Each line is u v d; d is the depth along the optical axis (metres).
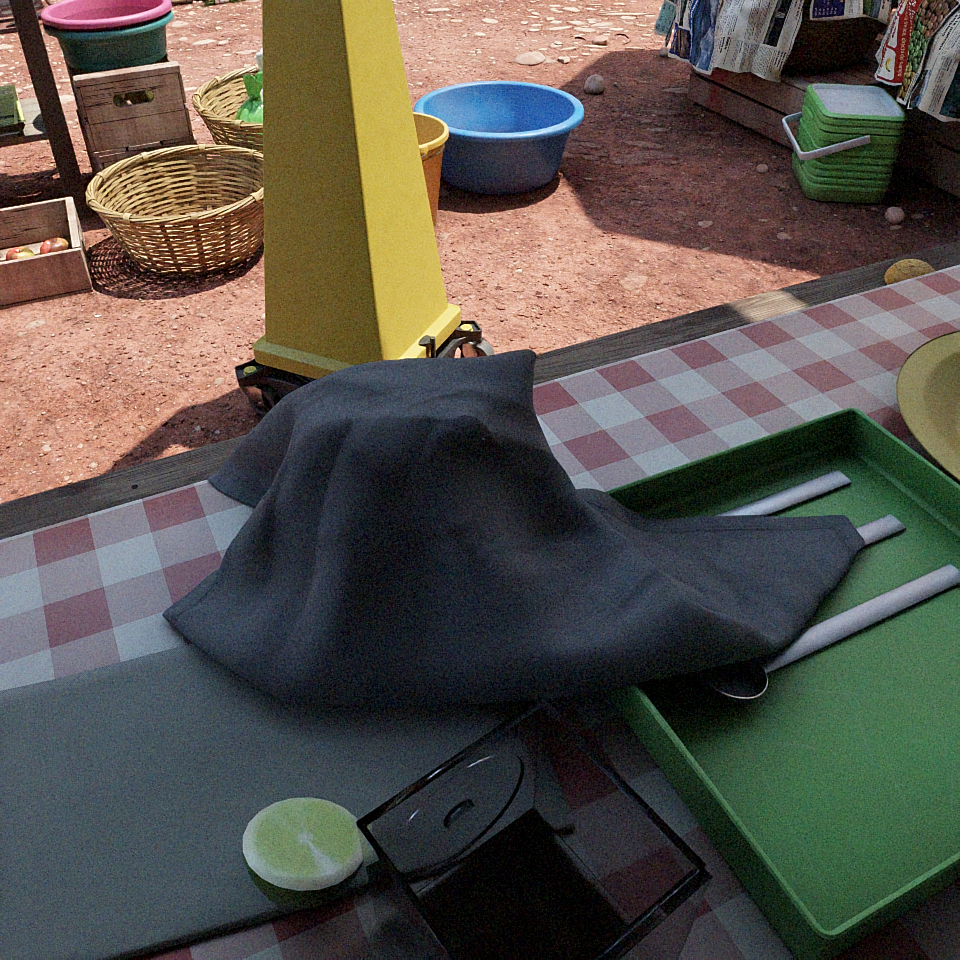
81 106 2.267
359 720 0.391
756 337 0.638
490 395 0.407
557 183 2.697
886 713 0.392
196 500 0.506
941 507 0.486
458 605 0.381
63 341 2.023
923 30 2.311
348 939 0.324
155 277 2.244
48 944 0.318
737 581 0.446
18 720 0.390
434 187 2.356
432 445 0.382
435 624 0.384
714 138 2.995
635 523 0.472
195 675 0.409
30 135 2.374
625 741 0.388
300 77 1.401
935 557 0.465
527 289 2.194
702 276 2.253
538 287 2.202
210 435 1.757
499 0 4.494
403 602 0.384
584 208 2.565
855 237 2.427
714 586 0.443
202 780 0.369
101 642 0.428
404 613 0.385
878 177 2.523
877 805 0.359
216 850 0.346
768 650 0.396
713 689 0.388
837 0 2.583
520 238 2.414
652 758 0.381
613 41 3.910
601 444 0.545
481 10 4.317
